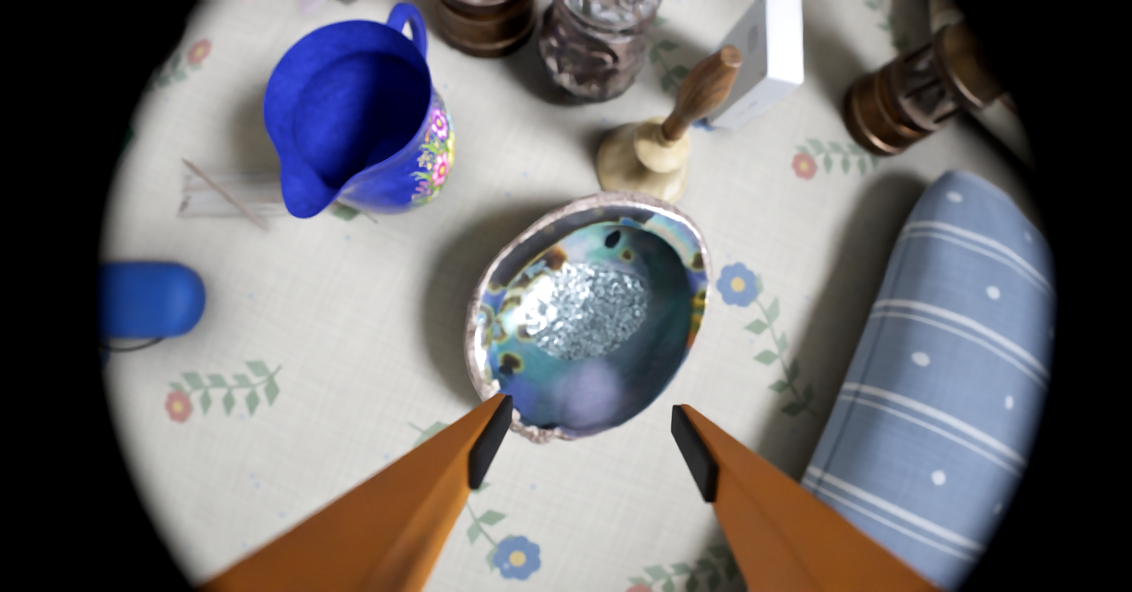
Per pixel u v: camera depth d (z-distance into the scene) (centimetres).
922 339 29.1
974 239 29.8
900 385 28.9
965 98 27.9
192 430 30.0
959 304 28.6
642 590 34.0
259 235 31.6
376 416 32.2
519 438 33.5
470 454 7.0
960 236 30.3
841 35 39.7
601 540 34.0
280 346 31.4
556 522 33.6
